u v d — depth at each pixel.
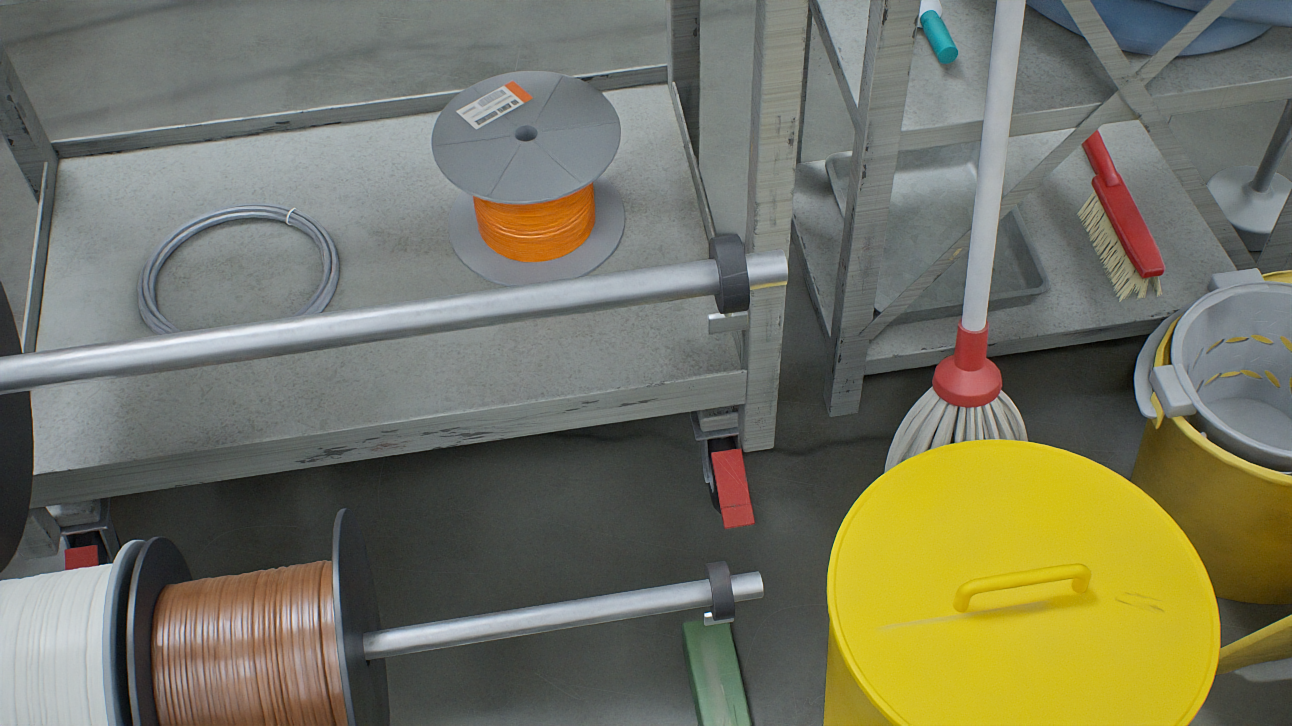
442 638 1.015
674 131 1.723
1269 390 1.560
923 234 1.808
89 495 1.456
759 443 1.573
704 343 1.524
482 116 1.548
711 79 2.152
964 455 1.286
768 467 1.726
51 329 1.562
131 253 1.627
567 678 1.566
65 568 1.549
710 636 1.537
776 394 1.508
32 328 1.549
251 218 1.655
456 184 1.490
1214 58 1.460
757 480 1.715
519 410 1.459
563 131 1.532
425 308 0.750
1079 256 1.783
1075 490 1.260
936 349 1.702
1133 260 1.706
